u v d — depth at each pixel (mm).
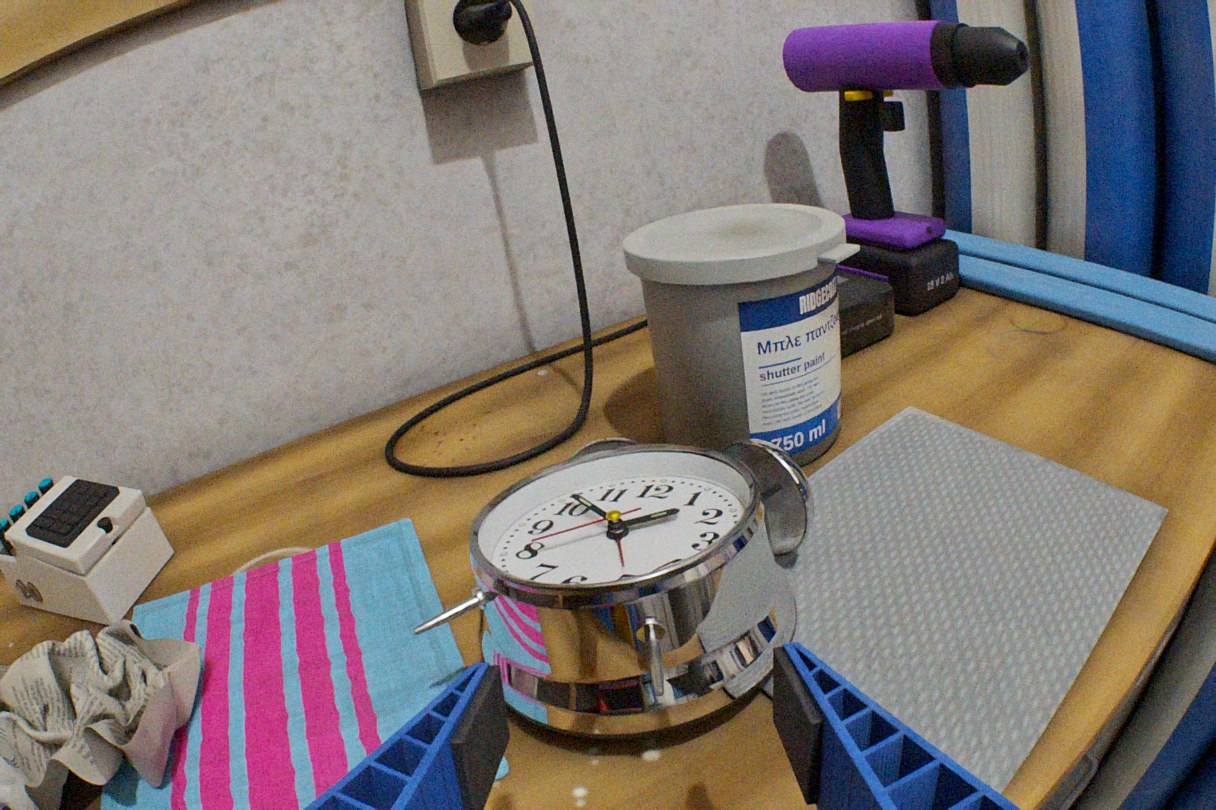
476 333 525
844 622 233
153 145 364
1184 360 343
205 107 375
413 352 504
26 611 295
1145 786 534
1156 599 194
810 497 248
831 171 650
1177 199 435
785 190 628
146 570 318
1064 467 280
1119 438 293
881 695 198
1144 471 264
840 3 596
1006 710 175
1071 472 275
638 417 419
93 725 163
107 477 405
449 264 498
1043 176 603
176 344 412
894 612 232
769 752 192
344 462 426
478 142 479
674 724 189
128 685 231
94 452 395
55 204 336
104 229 361
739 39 555
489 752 105
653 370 477
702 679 191
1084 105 483
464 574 305
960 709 182
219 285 417
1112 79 449
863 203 508
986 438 319
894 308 497
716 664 193
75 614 286
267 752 209
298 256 441
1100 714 163
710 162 579
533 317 544
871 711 87
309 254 444
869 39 428
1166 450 271
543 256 532
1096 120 478
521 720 222
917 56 397
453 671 247
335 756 209
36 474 371
